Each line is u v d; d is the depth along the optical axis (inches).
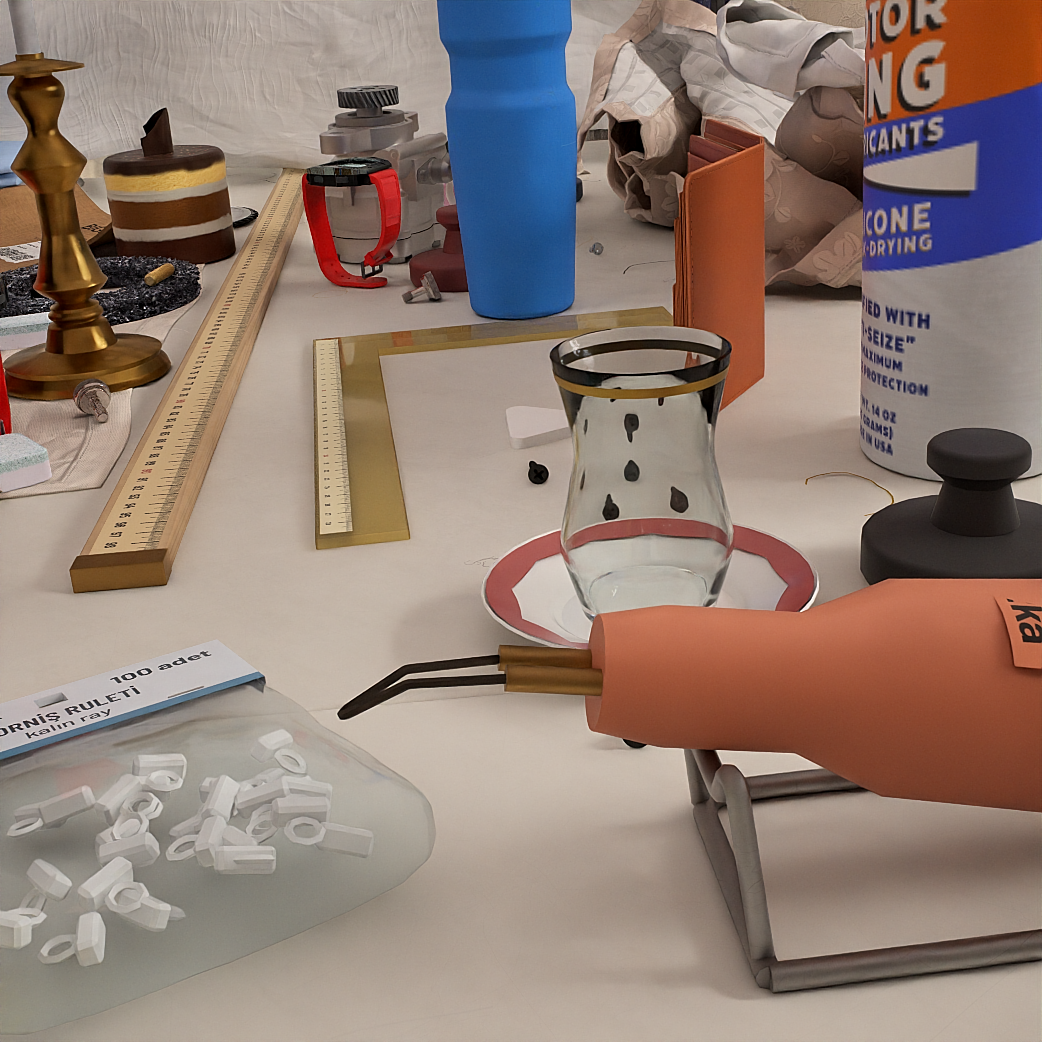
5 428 26.81
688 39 41.28
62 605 19.83
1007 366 21.05
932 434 21.72
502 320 33.06
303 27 52.04
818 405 25.85
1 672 18.05
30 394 29.19
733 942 12.39
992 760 11.95
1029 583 12.48
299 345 32.13
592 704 12.26
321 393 27.95
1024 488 21.56
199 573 20.56
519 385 28.18
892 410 22.09
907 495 21.60
